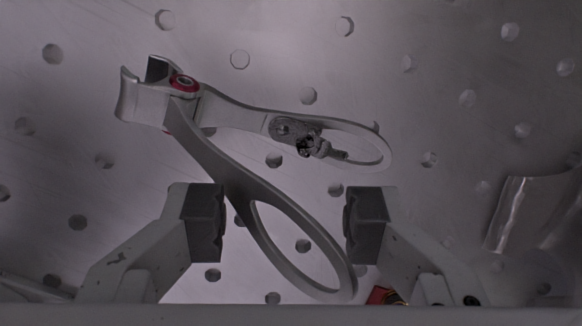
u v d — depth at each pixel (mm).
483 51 279
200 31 256
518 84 288
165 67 152
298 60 268
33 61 251
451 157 299
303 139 165
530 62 285
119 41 253
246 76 267
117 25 250
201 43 258
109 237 289
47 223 282
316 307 78
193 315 75
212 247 113
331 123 163
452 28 272
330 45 267
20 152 266
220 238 117
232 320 74
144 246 97
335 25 264
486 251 326
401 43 271
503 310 79
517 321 76
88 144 269
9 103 257
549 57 285
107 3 246
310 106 277
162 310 76
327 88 275
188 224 108
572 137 305
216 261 117
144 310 76
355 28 265
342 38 266
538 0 273
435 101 286
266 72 268
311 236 107
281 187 292
